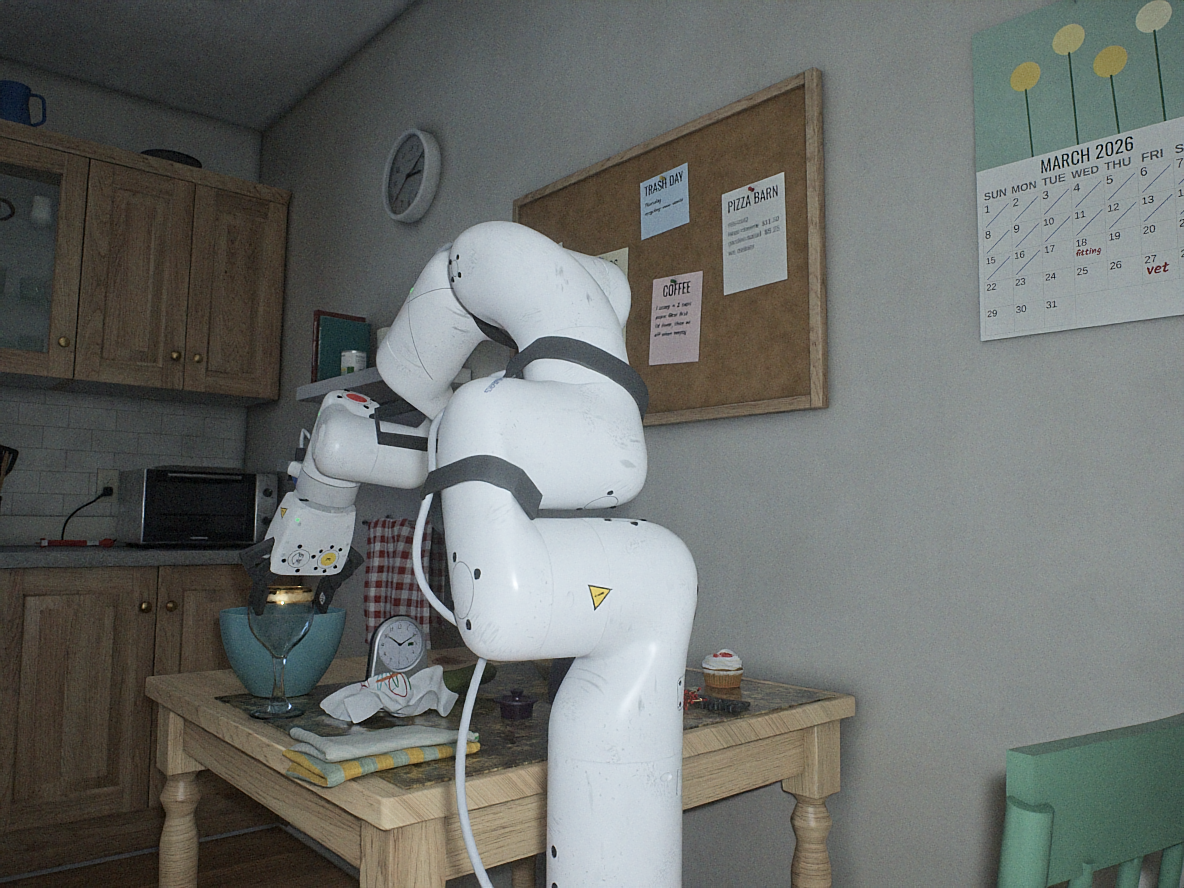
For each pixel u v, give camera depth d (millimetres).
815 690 1389
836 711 1309
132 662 2571
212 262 3050
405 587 2240
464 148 2346
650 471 1735
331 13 2687
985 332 1243
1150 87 1099
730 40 1656
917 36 1360
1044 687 1153
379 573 2364
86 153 2798
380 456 1004
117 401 3115
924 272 1326
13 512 2881
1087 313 1140
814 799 1311
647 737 581
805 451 1466
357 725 1107
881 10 1412
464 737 562
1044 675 1154
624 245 1817
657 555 603
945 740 1249
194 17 2705
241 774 1196
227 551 2738
